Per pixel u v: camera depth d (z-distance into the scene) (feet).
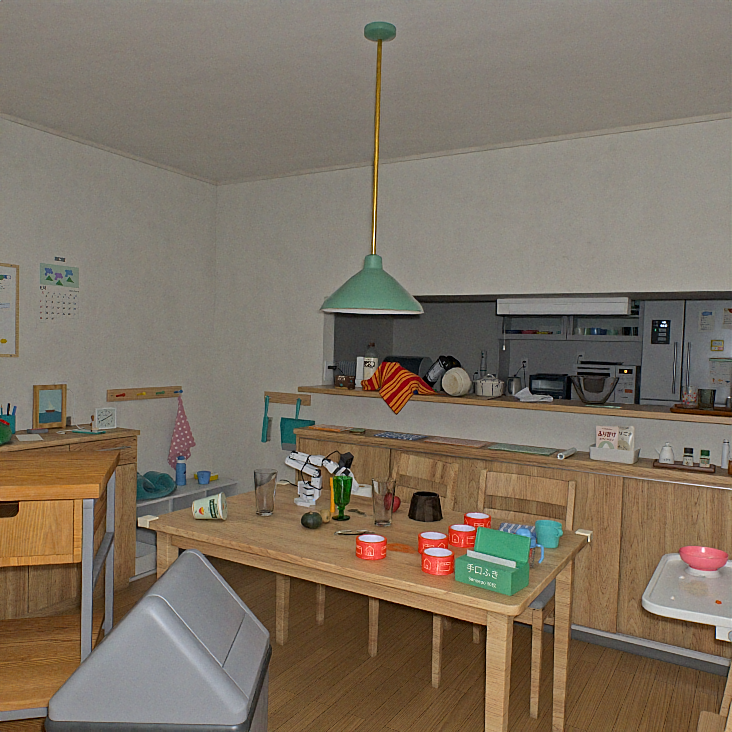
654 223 10.155
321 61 8.264
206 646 4.172
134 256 12.890
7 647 6.003
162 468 13.747
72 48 8.112
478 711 8.028
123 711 4.025
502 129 10.623
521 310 12.312
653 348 15.813
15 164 10.790
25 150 10.923
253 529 7.366
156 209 13.298
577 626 9.984
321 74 8.662
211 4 6.947
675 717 8.032
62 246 11.571
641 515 9.560
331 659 9.234
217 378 14.829
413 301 7.220
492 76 8.568
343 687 8.493
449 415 11.964
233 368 14.581
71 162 11.645
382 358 21.476
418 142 11.425
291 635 9.953
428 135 11.031
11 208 10.766
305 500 8.578
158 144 11.999
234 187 14.455
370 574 6.063
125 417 12.885
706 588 5.788
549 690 8.573
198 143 11.863
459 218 11.785
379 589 6.222
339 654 9.390
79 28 7.581
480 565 5.785
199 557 4.990
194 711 4.027
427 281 12.132
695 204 9.863
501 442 11.474
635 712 8.115
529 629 10.417
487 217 11.519
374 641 9.321
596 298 11.619
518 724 7.777
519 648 9.746
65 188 11.569
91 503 5.199
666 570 6.281
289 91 9.280
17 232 10.870
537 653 7.862
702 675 9.102
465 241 11.736
